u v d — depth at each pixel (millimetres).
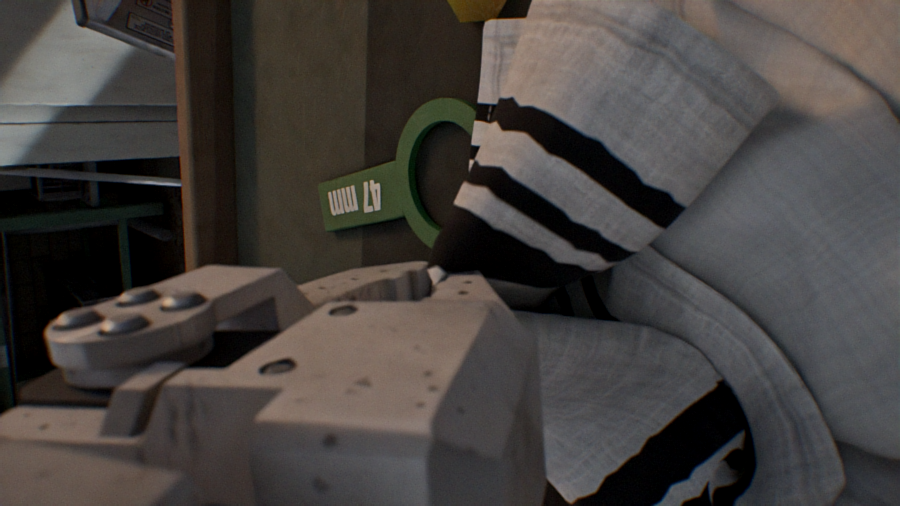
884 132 145
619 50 139
